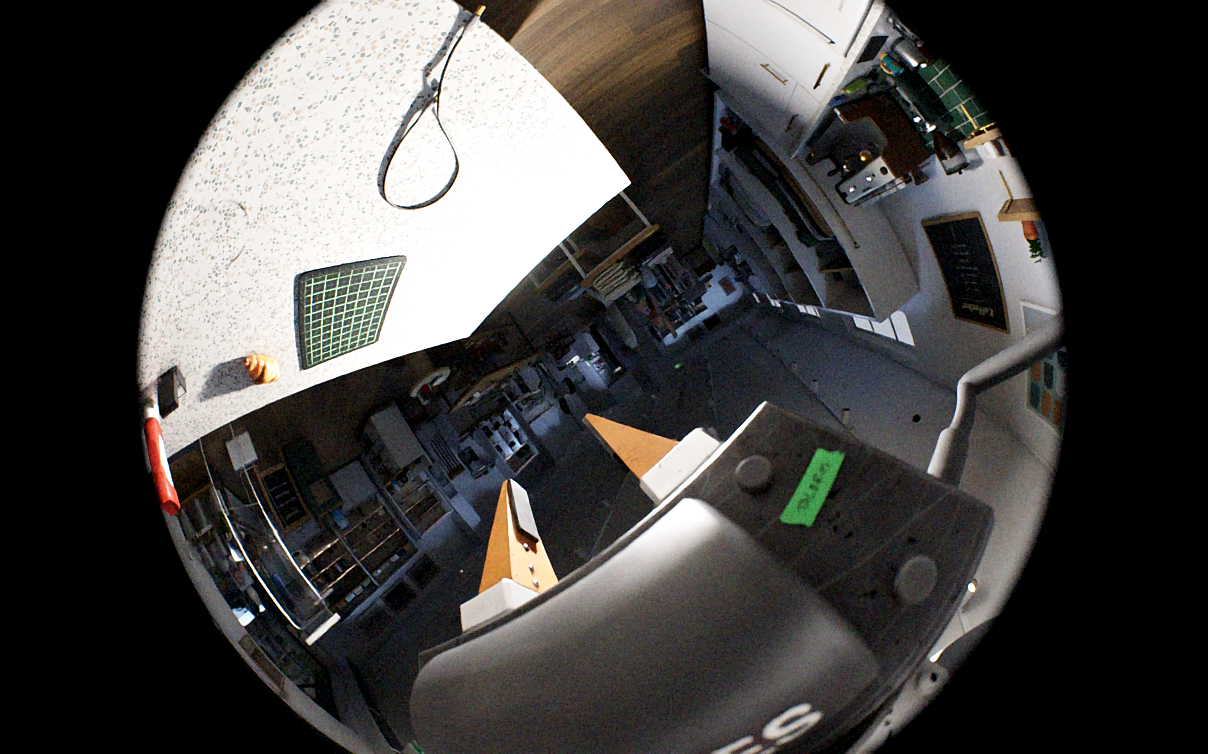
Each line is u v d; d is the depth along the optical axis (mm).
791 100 771
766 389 4127
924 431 1239
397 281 462
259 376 246
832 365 3184
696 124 1901
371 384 2592
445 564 4781
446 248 497
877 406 1939
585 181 587
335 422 2498
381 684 1389
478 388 3131
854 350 2995
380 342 598
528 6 402
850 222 1338
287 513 1431
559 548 3705
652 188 2897
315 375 451
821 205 1389
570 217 720
